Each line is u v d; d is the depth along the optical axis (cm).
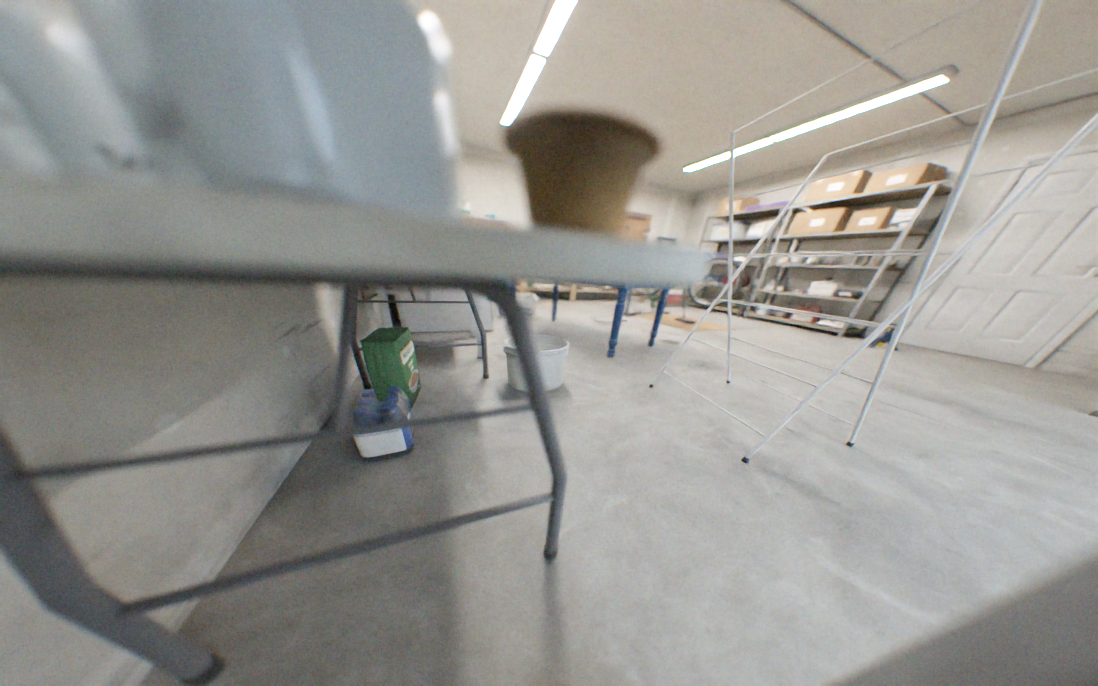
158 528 41.4
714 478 81.6
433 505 66.5
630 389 138.4
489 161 378.4
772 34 168.9
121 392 38.9
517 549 57.6
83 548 33.3
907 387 167.6
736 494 76.1
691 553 59.2
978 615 12.1
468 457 83.3
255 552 53.7
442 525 40.3
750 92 223.0
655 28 170.3
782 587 53.8
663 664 42.2
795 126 262.0
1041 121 217.7
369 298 155.0
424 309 205.0
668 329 290.7
